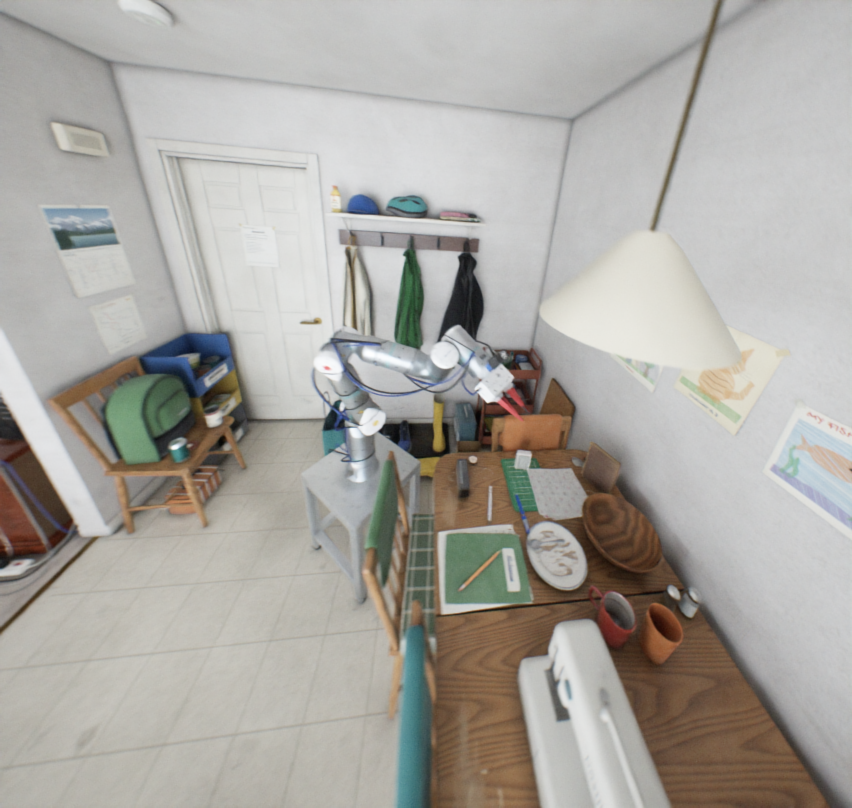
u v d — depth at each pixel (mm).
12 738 950
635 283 414
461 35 1004
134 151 1579
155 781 899
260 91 1554
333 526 1642
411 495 1524
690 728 631
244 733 991
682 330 380
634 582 881
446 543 939
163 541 1511
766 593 703
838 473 588
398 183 1787
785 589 667
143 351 1667
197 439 1619
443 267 2005
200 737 977
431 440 2295
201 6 956
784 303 687
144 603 1281
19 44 1130
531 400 2171
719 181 852
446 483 1154
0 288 1102
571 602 833
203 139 1601
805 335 647
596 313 424
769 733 633
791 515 661
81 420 1376
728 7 787
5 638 1154
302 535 1586
